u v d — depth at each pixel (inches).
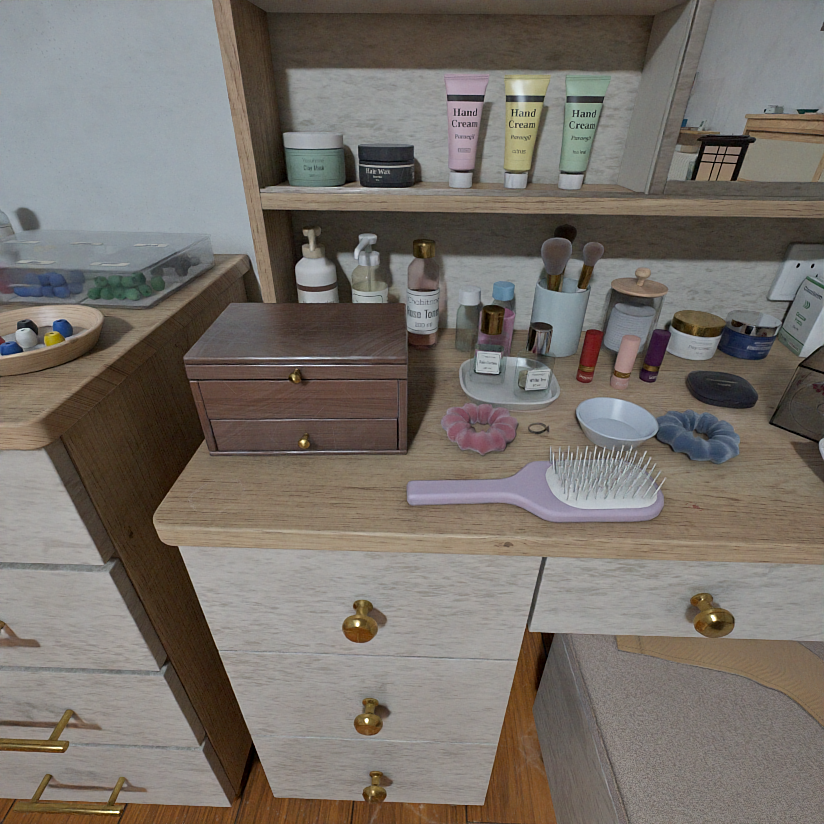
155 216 27.19
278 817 32.14
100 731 23.90
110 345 17.08
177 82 23.66
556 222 26.16
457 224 26.36
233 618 18.82
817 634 18.30
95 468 16.04
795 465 18.46
